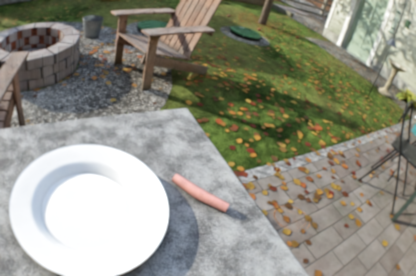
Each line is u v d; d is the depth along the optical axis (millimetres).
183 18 2745
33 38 2552
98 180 464
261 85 3107
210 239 429
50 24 2617
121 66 2747
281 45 4691
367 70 5234
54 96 2100
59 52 2128
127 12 2474
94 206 419
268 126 2441
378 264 1405
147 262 371
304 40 5552
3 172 413
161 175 520
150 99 2374
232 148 2086
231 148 2083
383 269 1370
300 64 4103
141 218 412
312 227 1616
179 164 554
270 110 2678
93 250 355
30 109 1895
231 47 3921
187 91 2623
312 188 1917
